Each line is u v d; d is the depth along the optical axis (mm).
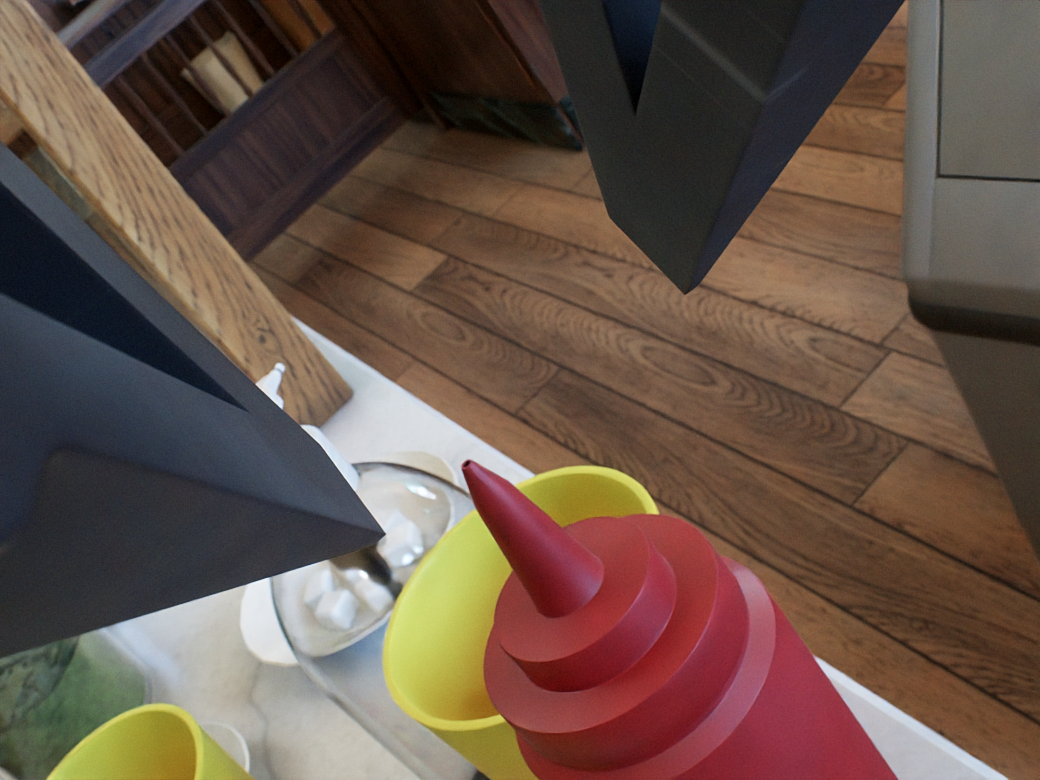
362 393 723
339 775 499
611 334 2431
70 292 76
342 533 92
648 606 211
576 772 220
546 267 2770
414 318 2951
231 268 668
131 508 59
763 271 2298
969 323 943
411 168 3670
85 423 53
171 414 68
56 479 51
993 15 873
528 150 3289
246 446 79
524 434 2352
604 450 2181
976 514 1620
